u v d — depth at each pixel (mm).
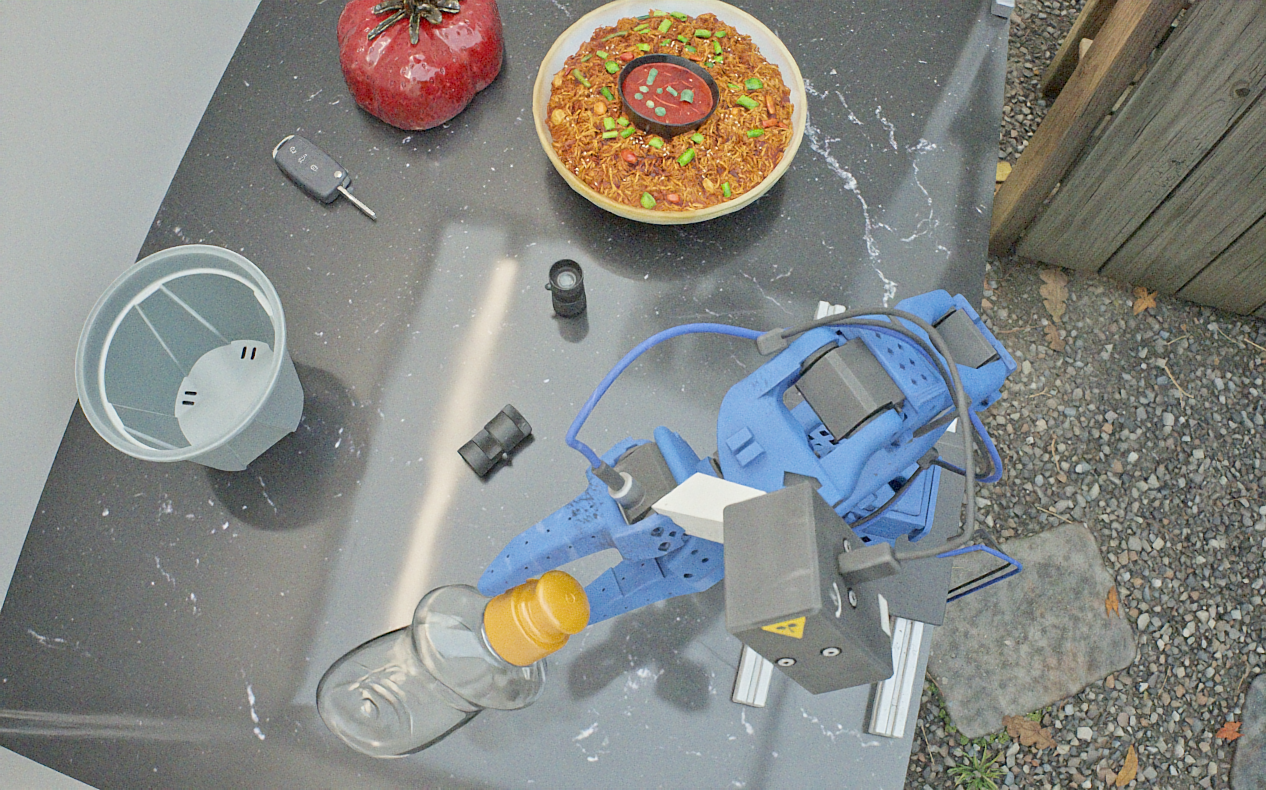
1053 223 1446
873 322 398
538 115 742
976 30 841
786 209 780
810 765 644
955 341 495
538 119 741
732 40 765
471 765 645
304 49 837
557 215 779
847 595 313
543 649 401
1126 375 1562
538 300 755
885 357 405
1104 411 1545
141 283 648
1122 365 1568
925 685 1407
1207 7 970
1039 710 1387
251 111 816
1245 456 1517
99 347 635
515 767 644
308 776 641
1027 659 1409
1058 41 1784
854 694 659
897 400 396
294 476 711
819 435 673
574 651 670
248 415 602
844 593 311
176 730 650
